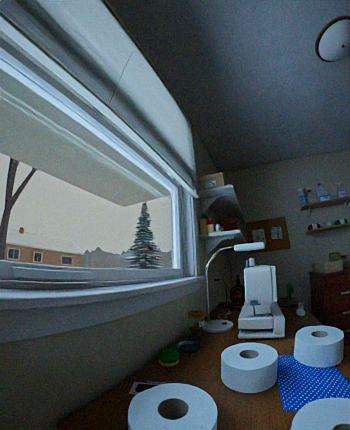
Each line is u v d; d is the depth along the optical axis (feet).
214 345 1.602
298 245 5.303
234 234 3.125
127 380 0.951
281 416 0.476
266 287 1.747
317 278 4.018
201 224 3.386
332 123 3.836
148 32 2.053
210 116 4.404
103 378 0.850
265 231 6.020
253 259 2.551
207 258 3.632
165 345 1.642
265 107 3.857
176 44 2.338
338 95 2.815
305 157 5.826
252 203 6.560
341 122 3.680
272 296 1.687
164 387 0.695
